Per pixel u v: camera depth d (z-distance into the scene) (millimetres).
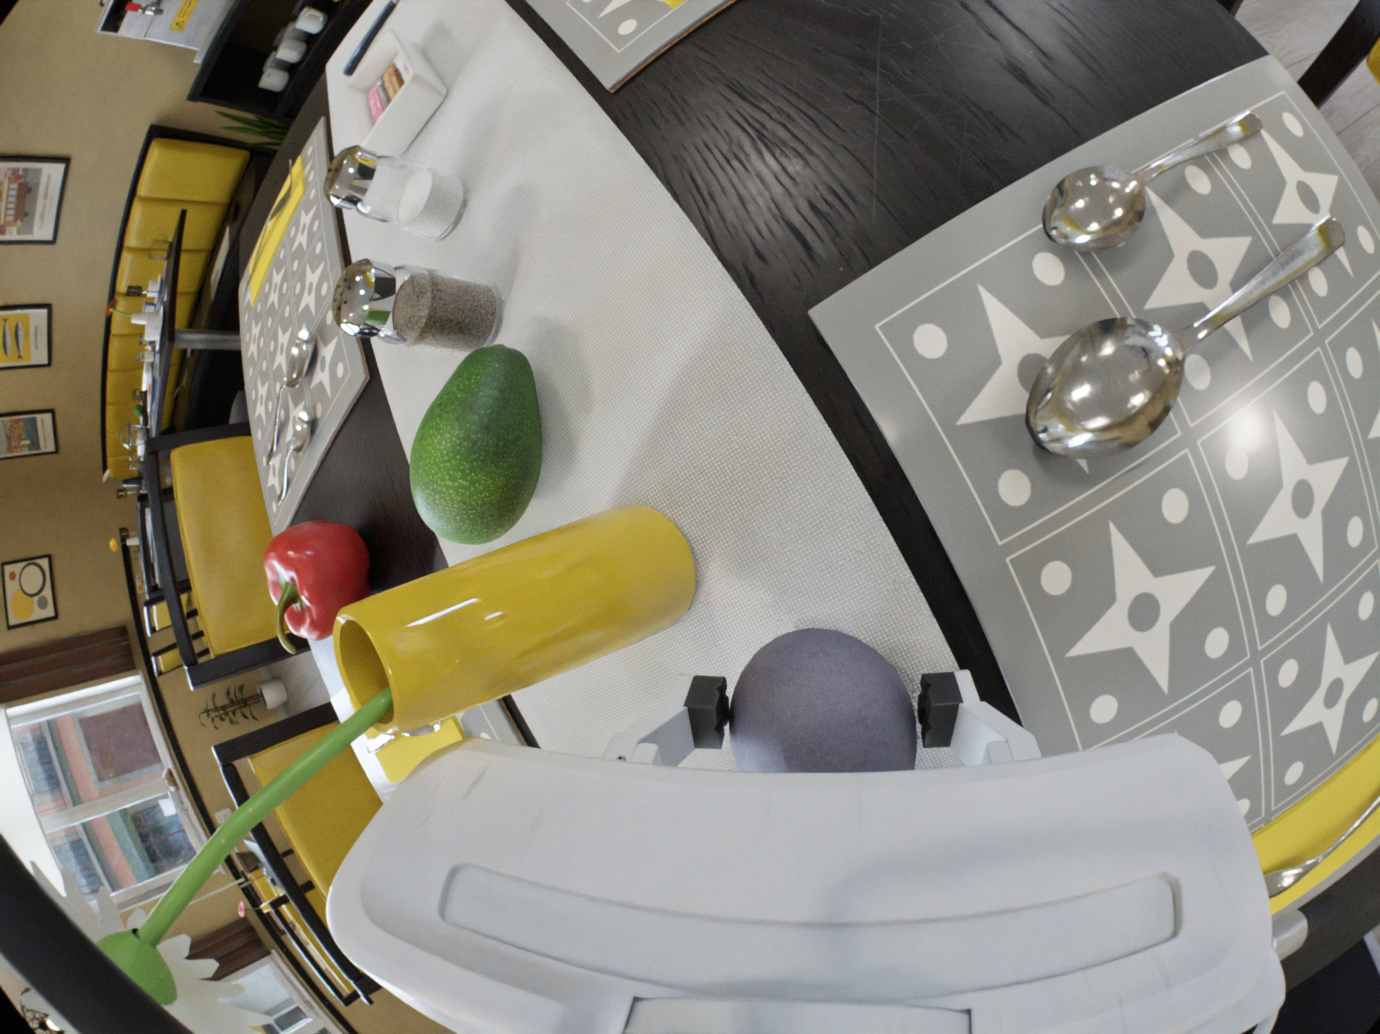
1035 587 145
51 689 1105
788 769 129
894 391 160
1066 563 140
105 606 1702
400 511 292
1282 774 93
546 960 63
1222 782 62
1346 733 75
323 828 524
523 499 205
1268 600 102
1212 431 111
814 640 147
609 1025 51
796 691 134
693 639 207
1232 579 110
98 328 1298
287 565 254
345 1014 1568
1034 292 135
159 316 925
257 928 1549
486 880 82
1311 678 90
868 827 86
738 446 189
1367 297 62
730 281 183
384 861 77
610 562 163
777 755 131
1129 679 130
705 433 194
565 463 226
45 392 1173
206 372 1780
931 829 81
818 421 175
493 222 234
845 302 163
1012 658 150
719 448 193
